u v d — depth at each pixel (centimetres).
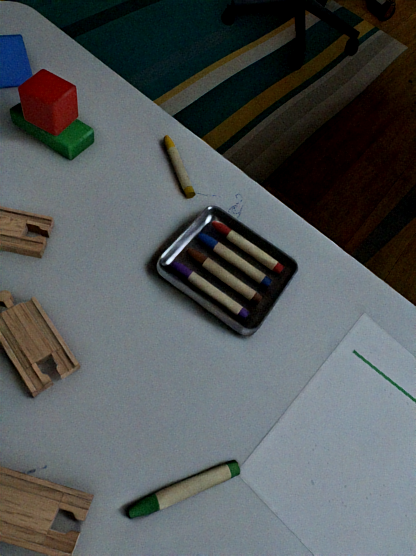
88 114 47.4
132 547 28.7
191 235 42.0
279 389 36.7
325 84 147.9
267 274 42.0
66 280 37.1
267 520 31.4
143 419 32.9
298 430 35.2
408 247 119.1
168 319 37.5
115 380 33.9
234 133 124.3
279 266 41.4
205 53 140.5
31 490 28.2
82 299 36.6
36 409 31.5
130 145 46.6
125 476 30.7
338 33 167.3
